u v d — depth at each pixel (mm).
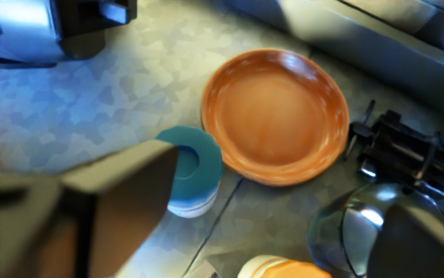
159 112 313
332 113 308
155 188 64
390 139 294
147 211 62
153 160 58
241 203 283
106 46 341
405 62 307
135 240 59
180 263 260
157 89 323
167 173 70
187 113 315
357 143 314
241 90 320
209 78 300
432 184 271
